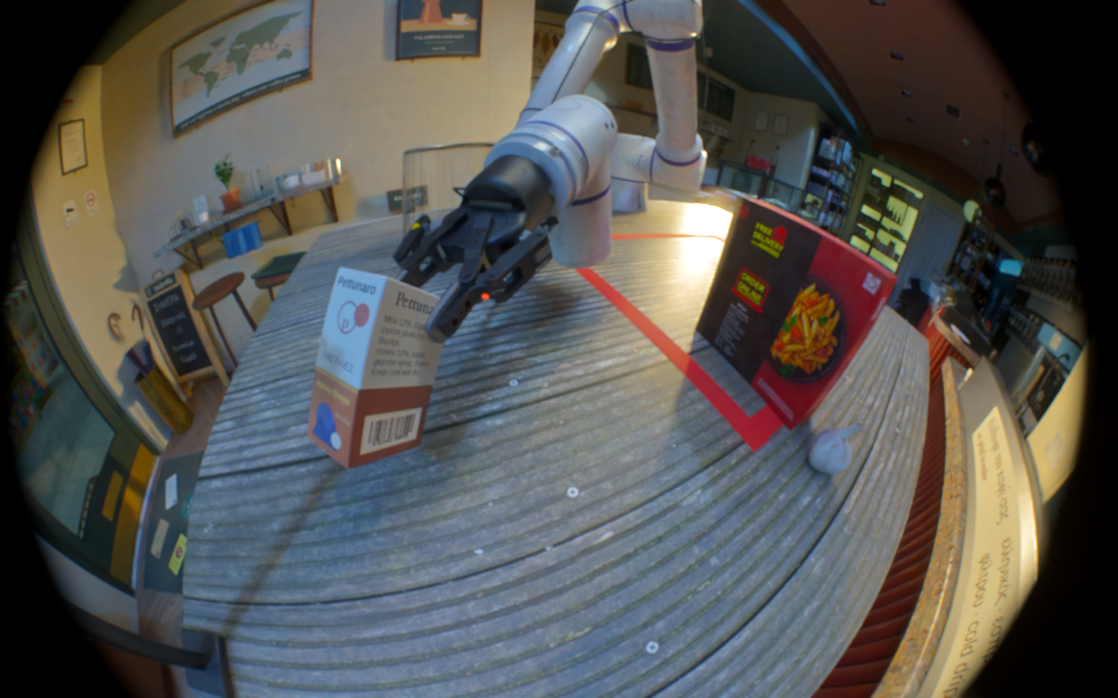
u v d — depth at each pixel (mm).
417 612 149
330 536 180
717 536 199
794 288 258
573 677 121
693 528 207
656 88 557
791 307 266
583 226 370
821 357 235
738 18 1058
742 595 155
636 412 308
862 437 261
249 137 816
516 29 1061
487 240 214
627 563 189
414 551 186
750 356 337
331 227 1368
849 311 196
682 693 101
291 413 270
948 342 580
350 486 220
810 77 1440
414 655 123
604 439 281
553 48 1938
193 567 101
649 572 182
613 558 192
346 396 142
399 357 167
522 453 266
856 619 97
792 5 816
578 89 407
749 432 284
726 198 1865
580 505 228
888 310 657
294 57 678
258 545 151
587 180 288
